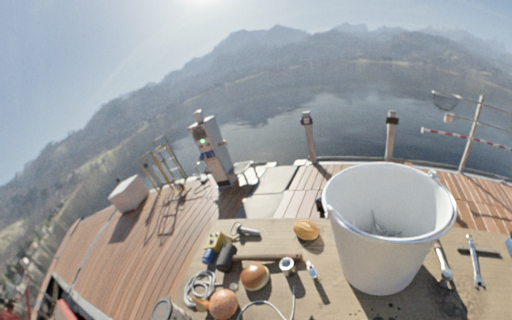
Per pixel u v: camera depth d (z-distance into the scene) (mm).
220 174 2333
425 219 556
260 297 625
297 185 2332
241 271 686
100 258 2062
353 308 592
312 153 2480
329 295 619
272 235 772
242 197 2299
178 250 1890
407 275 511
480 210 1969
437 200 478
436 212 493
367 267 472
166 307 484
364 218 674
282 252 721
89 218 3543
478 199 2083
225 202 2283
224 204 2261
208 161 2137
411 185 535
